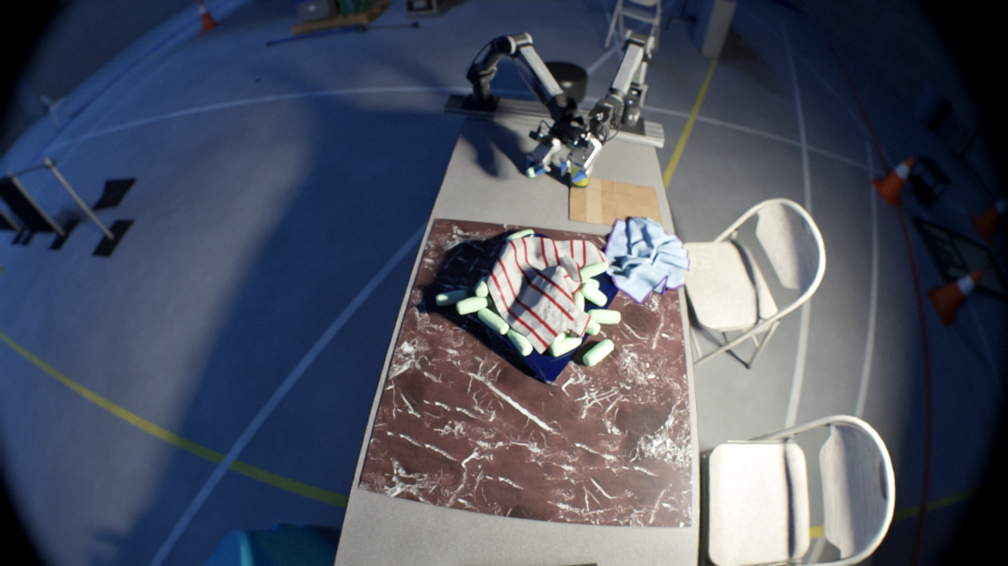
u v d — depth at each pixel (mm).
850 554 619
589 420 813
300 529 1152
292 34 4342
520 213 1156
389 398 846
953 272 1923
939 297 1742
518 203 1179
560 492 730
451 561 658
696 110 2903
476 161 1298
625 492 723
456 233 1111
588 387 855
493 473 756
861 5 4690
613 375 869
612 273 1023
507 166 1280
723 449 1027
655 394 839
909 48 3745
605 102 995
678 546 653
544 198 1191
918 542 995
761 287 1351
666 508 697
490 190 1214
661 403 826
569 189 1215
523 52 1064
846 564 606
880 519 590
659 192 1213
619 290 997
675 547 652
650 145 1363
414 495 730
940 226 2177
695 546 648
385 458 772
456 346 917
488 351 909
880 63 4661
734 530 889
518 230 1114
